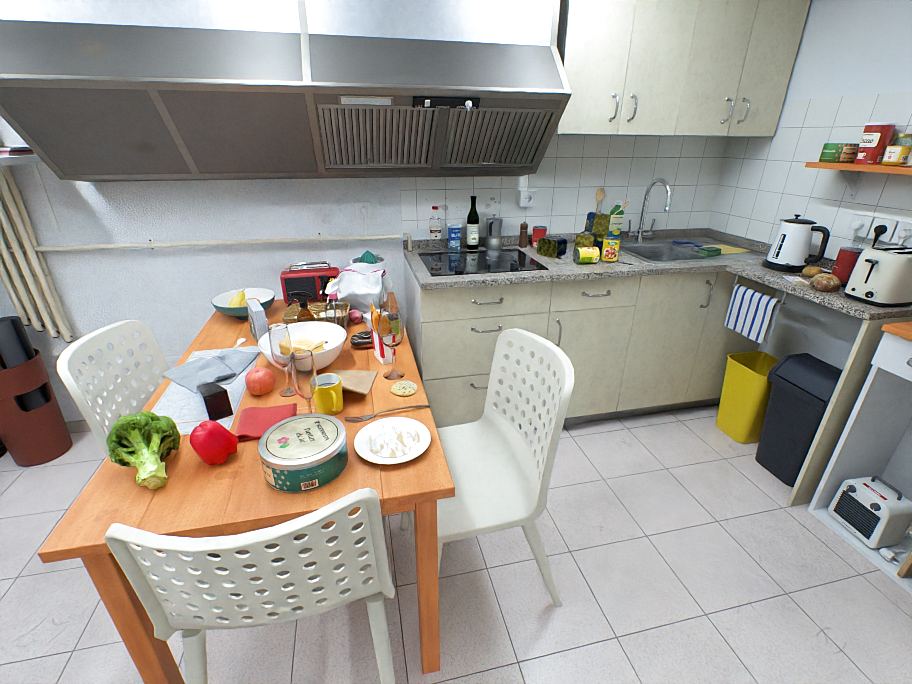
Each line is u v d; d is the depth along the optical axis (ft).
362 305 6.319
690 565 5.428
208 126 5.348
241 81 4.916
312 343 4.699
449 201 7.579
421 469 3.402
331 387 3.918
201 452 3.272
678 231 8.783
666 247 8.212
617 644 4.574
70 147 5.310
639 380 7.723
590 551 5.607
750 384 7.164
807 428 6.211
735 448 7.489
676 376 7.880
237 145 5.674
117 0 4.857
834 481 5.996
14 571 5.282
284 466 3.061
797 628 4.727
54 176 6.219
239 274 7.318
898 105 5.663
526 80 5.687
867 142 5.705
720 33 6.443
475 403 7.137
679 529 5.938
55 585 5.124
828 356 6.842
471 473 4.781
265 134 5.587
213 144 5.601
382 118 5.655
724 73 6.698
